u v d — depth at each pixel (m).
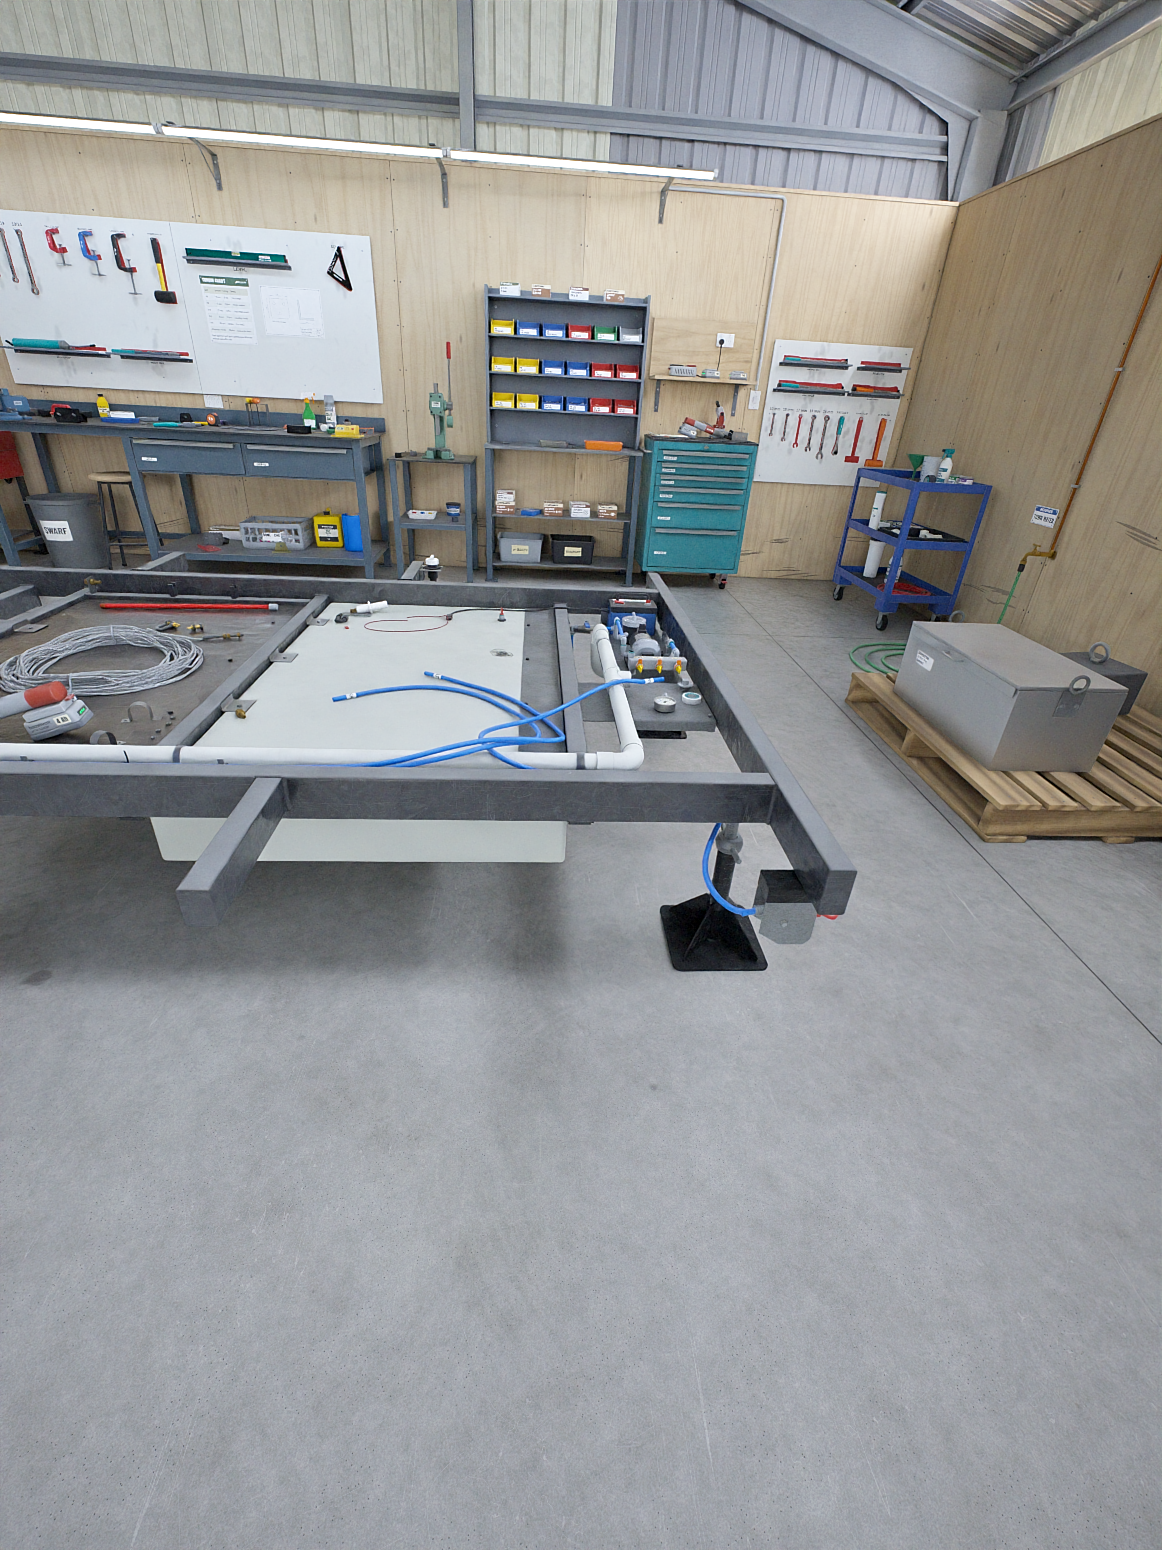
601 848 2.091
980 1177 1.247
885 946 1.772
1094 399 3.262
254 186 4.093
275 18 3.943
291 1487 0.854
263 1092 1.323
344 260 4.263
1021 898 1.978
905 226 4.373
